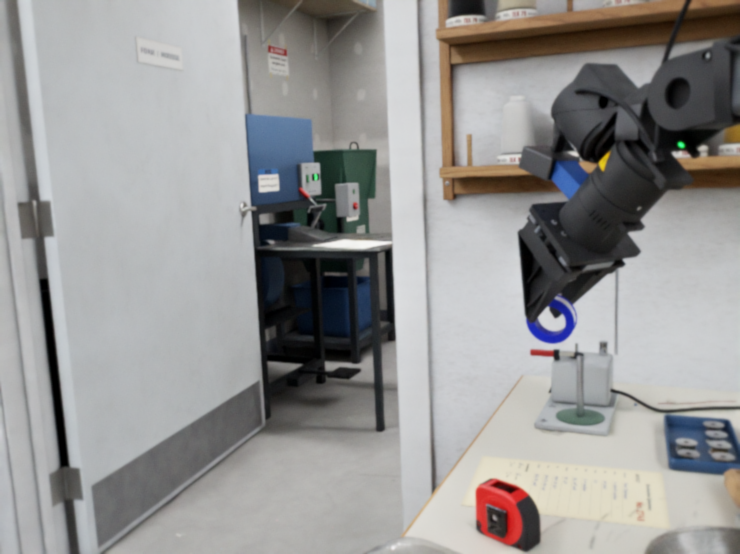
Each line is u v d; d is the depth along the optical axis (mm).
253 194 3162
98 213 2153
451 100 1287
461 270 1343
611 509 776
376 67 4924
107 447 2201
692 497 796
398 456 2827
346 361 4232
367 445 2952
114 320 2226
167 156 2480
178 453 2558
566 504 792
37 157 1971
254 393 3092
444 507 798
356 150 4209
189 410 2623
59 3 1995
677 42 1136
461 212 1325
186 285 2597
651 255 1203
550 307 764
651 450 927
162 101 2450
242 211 2860
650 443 949
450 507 798
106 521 2198
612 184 627
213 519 2381
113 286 2220
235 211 2926
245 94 4125
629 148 616
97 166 2147
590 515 765
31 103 1949
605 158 637
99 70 2151
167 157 2480
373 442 2981
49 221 1991
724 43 517
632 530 732
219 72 2798
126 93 2270
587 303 1258
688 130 623
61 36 2003
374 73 4937
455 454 1407
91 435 2133
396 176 1353
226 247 2861
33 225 1995
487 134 1283
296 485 2609
